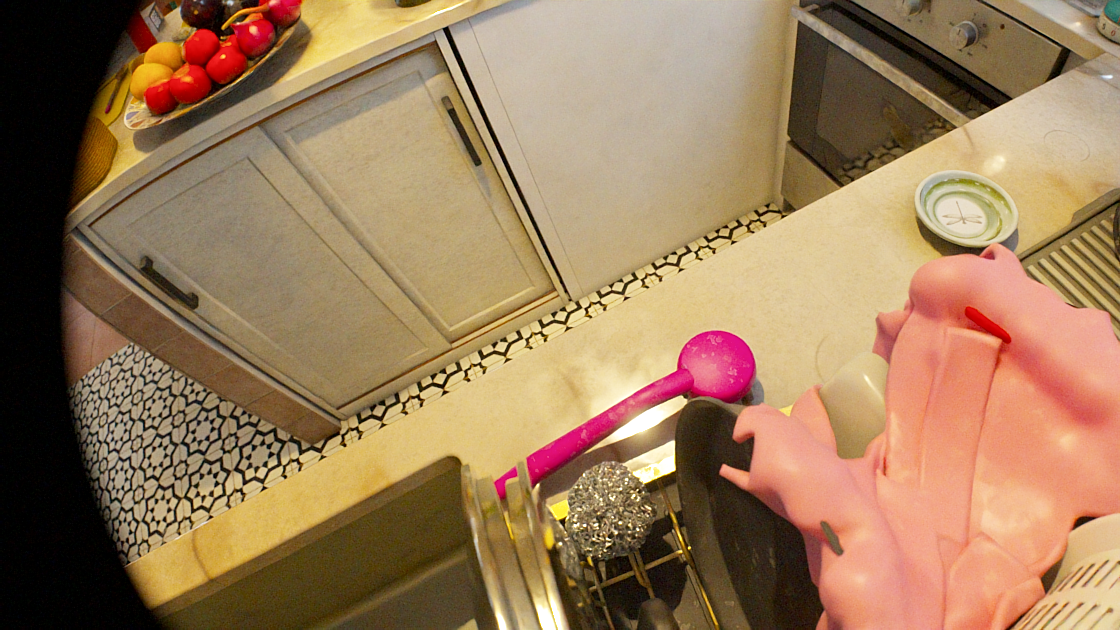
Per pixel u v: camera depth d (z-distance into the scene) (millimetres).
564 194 1306
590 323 472
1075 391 177
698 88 1276
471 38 920
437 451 418
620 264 1624
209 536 390
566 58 1046
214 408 1558
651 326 464
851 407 238
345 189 1038
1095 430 175
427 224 1207
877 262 477
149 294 917
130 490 1412
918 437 210
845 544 162
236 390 1166
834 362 427
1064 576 162
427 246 1252
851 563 153
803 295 466
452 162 1126
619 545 288
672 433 408
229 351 1116
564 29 998
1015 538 178
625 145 1291
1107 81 595
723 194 1632
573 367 449
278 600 460
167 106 729
